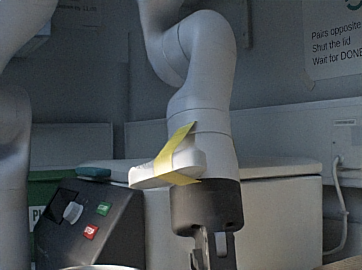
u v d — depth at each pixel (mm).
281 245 667
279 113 908
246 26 1035
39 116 1486
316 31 867
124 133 1619
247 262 639
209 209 476
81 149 1510
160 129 1341
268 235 656
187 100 525
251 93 1043
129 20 1634
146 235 583
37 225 784
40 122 1487
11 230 702
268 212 657
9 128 713
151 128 1391
